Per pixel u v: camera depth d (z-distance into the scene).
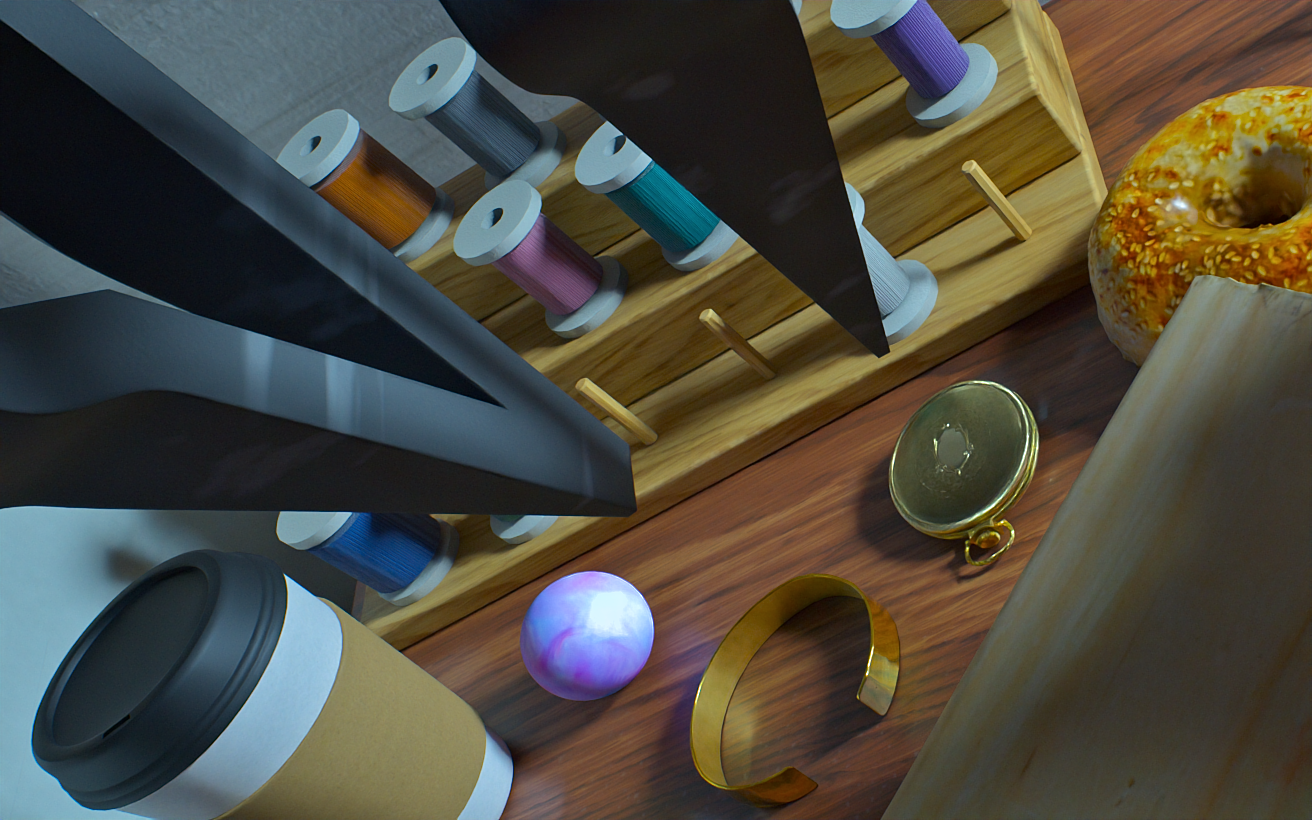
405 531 0.526
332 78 0.576
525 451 0.179
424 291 0.181
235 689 0.403
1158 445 0.308
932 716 0.415
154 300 0.631
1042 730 0.284
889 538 0.459
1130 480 0.306
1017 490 0.437
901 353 0.485
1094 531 0.304
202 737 0.400
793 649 0.454
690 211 0.497
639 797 0.452
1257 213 0.434
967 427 0.449
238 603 0.411
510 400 0.182
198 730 0.399
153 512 0.619
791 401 0.497
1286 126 0.423
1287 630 0.269
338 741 0.425
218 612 0.406
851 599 0.453
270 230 0.168
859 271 0.166
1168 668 0.277
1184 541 0.291
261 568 0.426
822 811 0.416
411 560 0.528
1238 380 0.307
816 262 0.162
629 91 0.135
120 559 0.597
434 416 0.170
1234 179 0.432
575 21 0.118
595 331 0.518
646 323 0.514
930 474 0.448
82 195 0.166
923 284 0.489
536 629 0.459
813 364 0.502
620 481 0.190
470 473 0.171
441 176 0.610
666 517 0.515
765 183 0.150
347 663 0.430
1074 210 0.481
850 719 0.428
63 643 0.562
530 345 0.533
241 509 0.162
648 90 0.135
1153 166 0.437
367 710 0.432
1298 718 0.259
